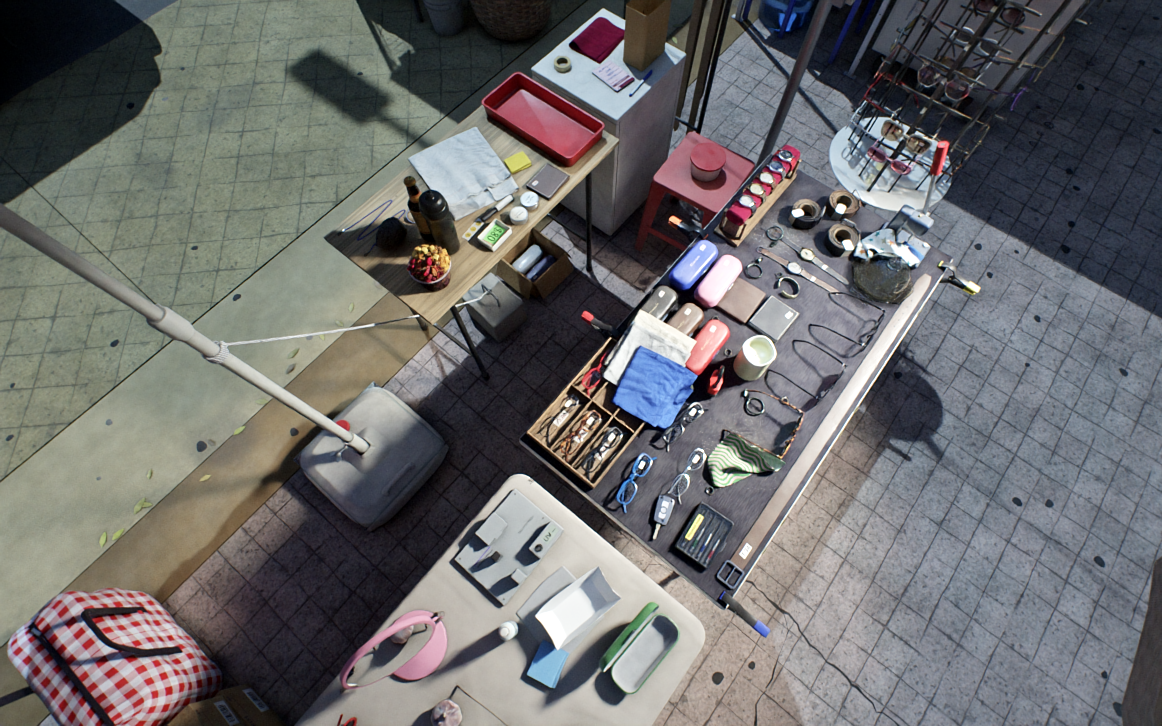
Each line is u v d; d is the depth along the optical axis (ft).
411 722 3.624
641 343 4.531
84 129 8.920
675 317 4.626
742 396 4.514
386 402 6.723
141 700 4.879
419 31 9.826
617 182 7.048
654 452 4.332
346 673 3.079
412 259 4.935
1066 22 7.094
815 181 5.381
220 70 9.443
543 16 9.425
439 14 9.377
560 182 5.569
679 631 3.758
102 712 4.793
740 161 6.822
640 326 4.539
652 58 6.309
